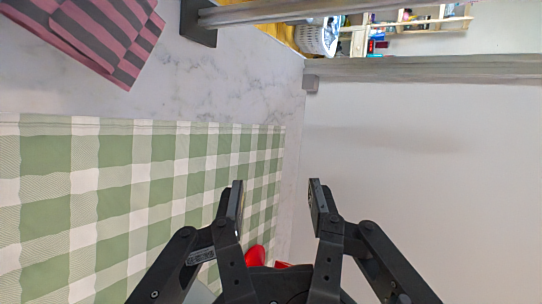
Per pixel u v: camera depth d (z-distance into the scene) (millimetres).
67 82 235
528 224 500
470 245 547
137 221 315
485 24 2281
